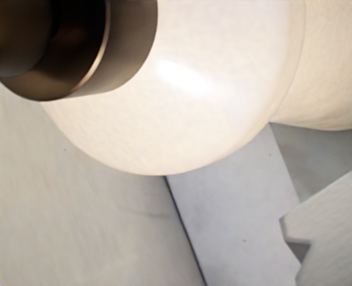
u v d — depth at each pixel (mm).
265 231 305
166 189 324
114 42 145
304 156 293
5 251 247
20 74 153
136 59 154
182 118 166
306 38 195
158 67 160
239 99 164
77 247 273
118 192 300
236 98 164
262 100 164
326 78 211
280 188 300
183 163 174
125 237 294
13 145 267
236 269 312
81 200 283
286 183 299
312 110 225
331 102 225
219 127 167
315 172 291
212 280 318
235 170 309
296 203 297
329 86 215
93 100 168
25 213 260
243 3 159
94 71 145
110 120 171
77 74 146
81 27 145
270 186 302
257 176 304
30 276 252
